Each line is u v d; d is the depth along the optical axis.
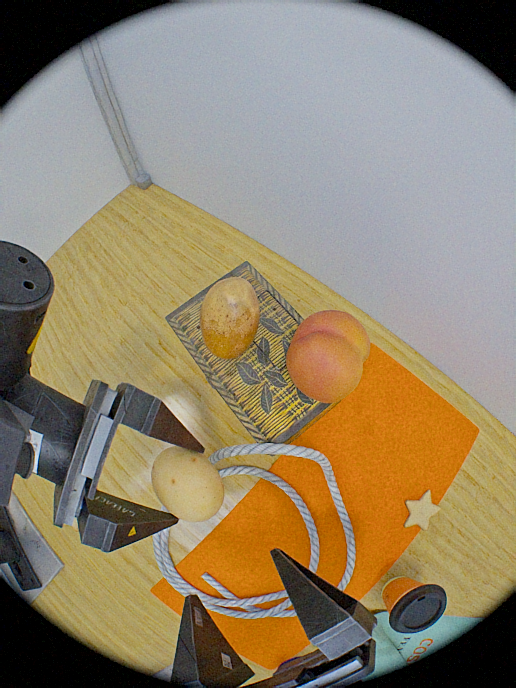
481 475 0.393
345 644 0.095
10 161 0.360
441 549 0.355
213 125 0.373
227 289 0.307
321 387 0.286
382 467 0.414
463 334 0.366
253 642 0.311
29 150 0.382
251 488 0.416
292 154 0.338
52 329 0.526
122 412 0.174
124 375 0.485
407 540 0.367
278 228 0.491
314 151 0.312
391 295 0.425
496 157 0.168
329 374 0.279
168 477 0.234
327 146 0.294
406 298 0.405
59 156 0.453
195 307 0.398
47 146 0.411
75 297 0.549
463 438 0.418
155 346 0.502
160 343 0.503
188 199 0.613
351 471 0.415
